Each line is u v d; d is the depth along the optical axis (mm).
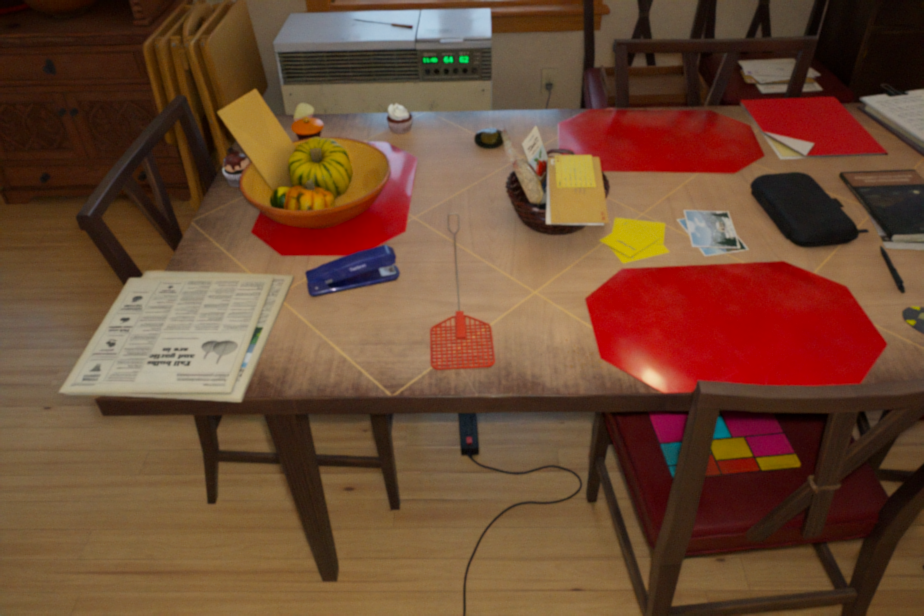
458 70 2610
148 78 2698
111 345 1212
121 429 2078
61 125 2826
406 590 1680
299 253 1416
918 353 1163
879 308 1249
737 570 1695
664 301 1275
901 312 1240
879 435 1009
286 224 1414
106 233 1321
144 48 2373
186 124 1665
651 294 1291
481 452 1980
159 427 2080
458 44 2548
